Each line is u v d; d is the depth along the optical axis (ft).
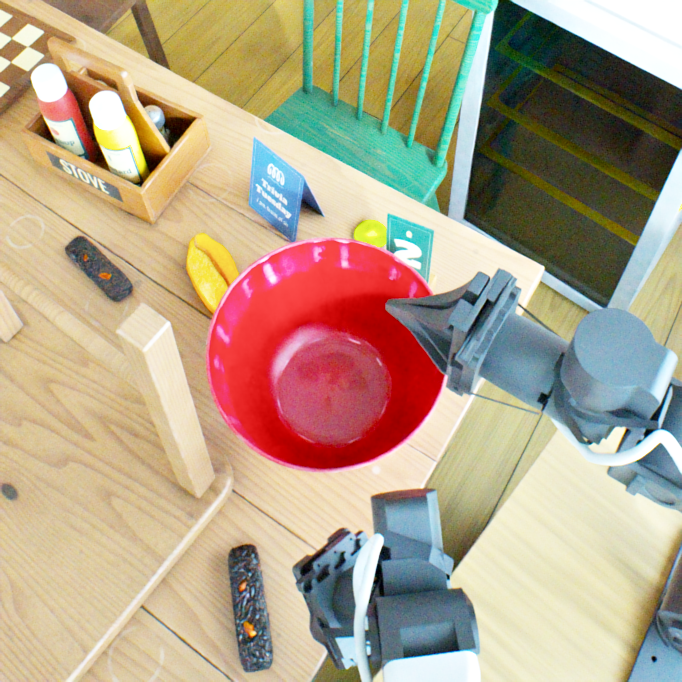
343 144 5.513
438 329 2.075
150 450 3.155
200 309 3.681
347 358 3.504
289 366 3.477
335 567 2.292
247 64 8.021
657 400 1.698
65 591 2.794
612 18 4.464
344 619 2.184
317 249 3.405
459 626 1.794
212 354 3.070
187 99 4.538
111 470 3.098
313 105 5.746
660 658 2.582
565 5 4.536
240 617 2.766
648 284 6.363
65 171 4.086
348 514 3.074
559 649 2.637
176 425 2.461
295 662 2.723
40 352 3.432
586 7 4.524
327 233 3.955
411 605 1.855
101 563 2.863
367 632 1.904
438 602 1.858
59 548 2.895
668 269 6.449
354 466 2.752
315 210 4.045
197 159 4.186
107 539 2.921
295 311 3.520
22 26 4.882
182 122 4.210
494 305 2.011
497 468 5.423
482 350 1.958
